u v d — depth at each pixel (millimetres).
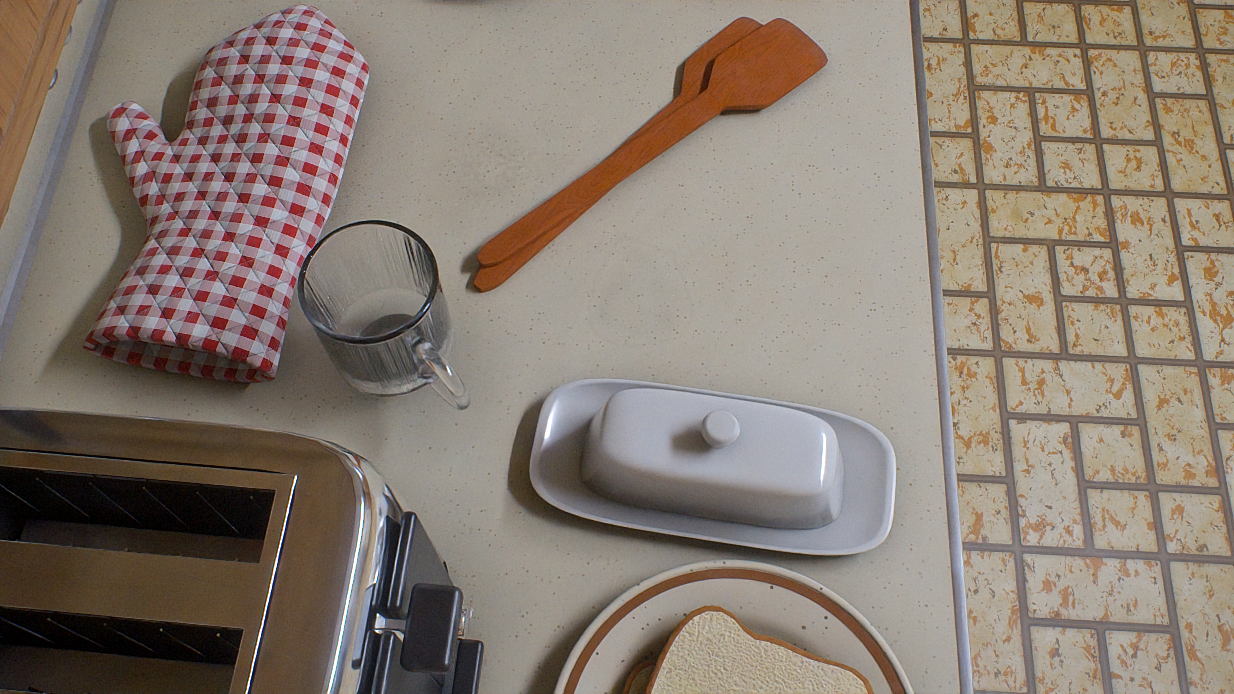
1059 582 1589
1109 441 1680
